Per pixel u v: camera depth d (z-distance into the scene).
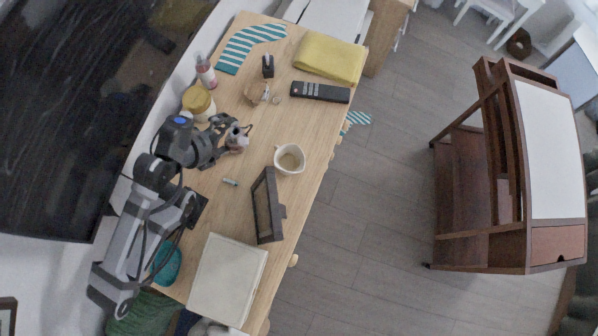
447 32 2.076
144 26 0.471
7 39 0.211
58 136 0.369
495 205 1.057
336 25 1.147
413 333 1.555
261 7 1.208
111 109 0.481
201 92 0.807
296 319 1.587
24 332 0.416
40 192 0.358
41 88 0.302
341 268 1.660
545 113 0.924
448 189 1.658
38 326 0.471
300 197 0.830
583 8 1.334
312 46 0.918
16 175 0.298
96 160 0.486
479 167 1.455
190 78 0.911
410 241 1.695
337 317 1.590
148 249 0.605
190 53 0.843
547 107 0.932
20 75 0.256
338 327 1.575
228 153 0.858
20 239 0.406
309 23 1.148
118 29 0.409
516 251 0.882
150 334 0.868
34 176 0.337
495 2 1.652
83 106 0.405
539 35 1.944
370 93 1.921
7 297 0.363
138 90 0.540
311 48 0.915
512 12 1.641
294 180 0.841
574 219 0.818
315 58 0.913
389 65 1.977
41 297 0.485
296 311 1.599
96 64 0.397
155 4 0.468
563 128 0.911
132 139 0.585
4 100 0.242
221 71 0.922
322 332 1.568
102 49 0.395
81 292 0.658
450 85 1.953
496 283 1.614
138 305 0.776
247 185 0.837
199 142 0.645
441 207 1.632
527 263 0.786
